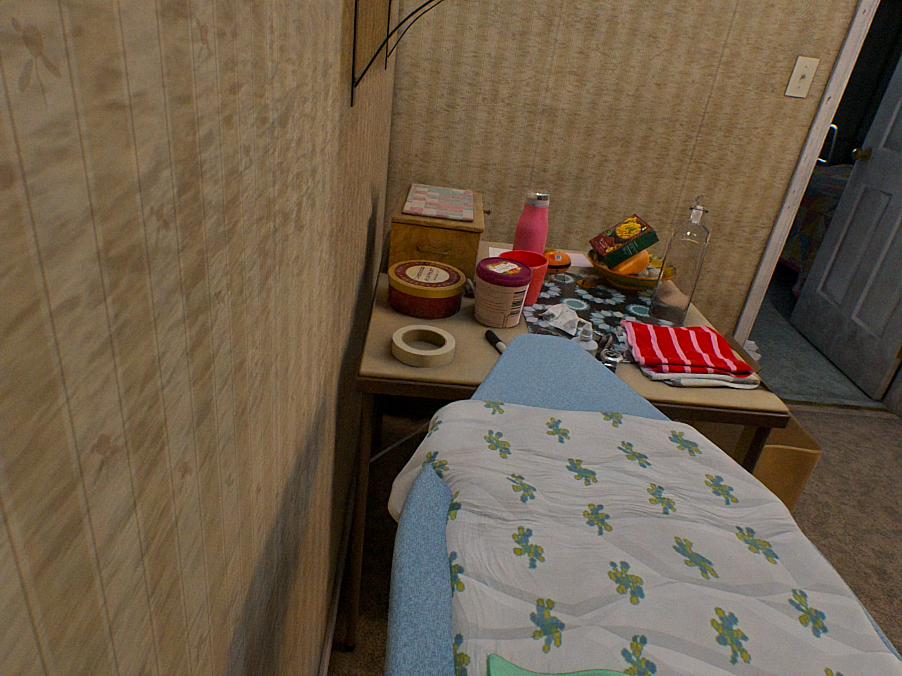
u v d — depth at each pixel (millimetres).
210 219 306
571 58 1887
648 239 1418
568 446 621
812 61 1907
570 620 436
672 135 2001
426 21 1830
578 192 2077
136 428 243
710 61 1903
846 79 1931
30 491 176
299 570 773
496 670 370
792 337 3177
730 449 1649
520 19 1835
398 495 571
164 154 244
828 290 3045
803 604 480
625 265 1474
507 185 2060
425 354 1036
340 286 929
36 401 174
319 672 1203
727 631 447
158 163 239
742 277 2237
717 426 1727
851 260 2901
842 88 1944
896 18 5528
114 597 238
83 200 188
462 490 531
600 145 2009
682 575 489
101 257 202
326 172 678
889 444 2365
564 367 770
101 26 190
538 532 508
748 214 2130
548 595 453
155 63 229
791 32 1873
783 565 514
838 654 443
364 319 1565
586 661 409
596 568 482
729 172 2061
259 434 465
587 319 1300
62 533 195
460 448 589
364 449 1093
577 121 1972
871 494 2070
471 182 2052
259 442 468
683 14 1842
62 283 181
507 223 2120
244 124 350
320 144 620
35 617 185
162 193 246
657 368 1128
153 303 247
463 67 1890
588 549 499
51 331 178
